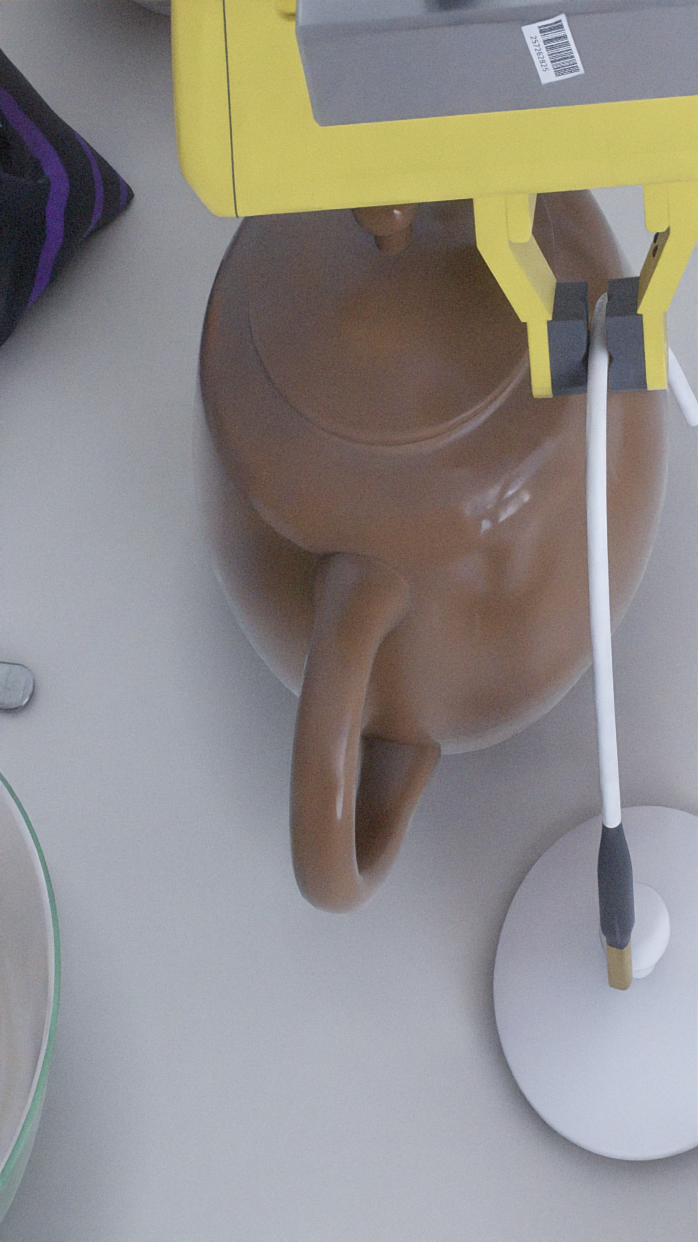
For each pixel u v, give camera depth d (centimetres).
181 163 76.5
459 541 81.6
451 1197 85.0
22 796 92.6
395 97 63.3
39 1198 87.0
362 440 81.3
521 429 81.7
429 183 75.7
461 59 62.4
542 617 83.5
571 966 85.5
